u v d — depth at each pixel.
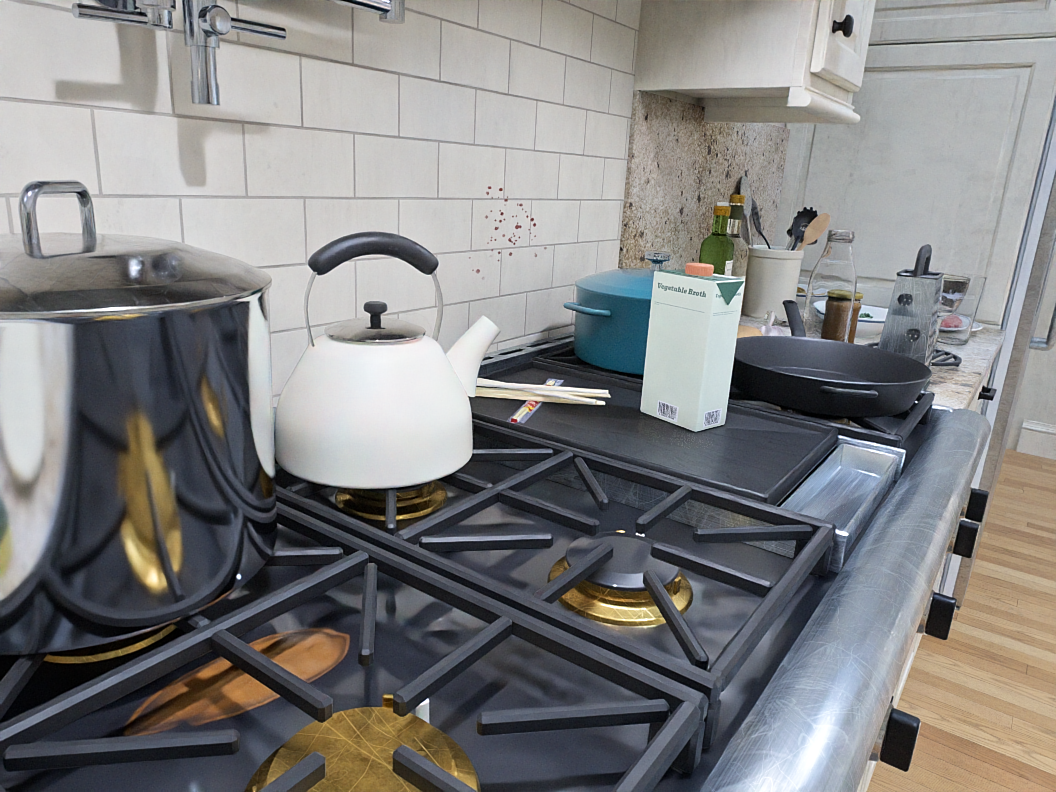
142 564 0.445
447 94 1.002
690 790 0.430
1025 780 1.671
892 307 1.245
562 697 0.501
